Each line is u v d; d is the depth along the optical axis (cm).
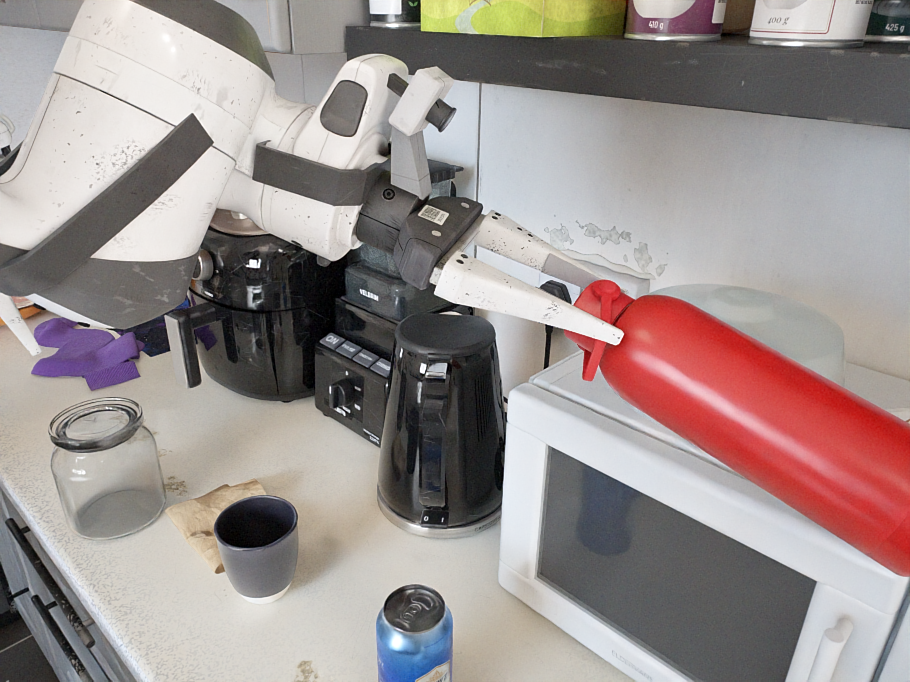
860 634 47.4
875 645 47.0
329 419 107.7
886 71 42.0
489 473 82.4
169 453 99.0
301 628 71.7
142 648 69.2
